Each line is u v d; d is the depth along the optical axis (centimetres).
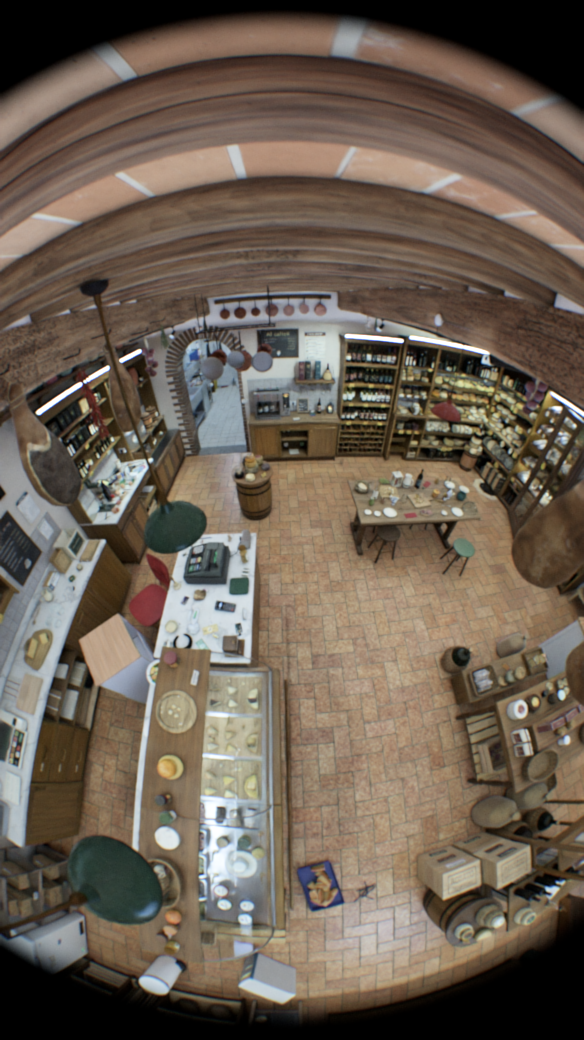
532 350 62.2
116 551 331.6
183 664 142.5
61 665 186.7
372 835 128.2
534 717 125.6
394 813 140.7
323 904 76.8
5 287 26.1
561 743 98.9
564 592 271.3
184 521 120.4
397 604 299.2
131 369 370.0
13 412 66.7
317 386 452.8
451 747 176.2
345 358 385.5
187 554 250.9
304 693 235.2
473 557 338.1
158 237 30.0
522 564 72.6
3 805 64.7
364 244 47.9
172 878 52.0
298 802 158.8
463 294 91.6
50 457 84.0
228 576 232.2
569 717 96.5
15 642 168.7
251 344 396.5
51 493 87.3
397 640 267.4
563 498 55.6
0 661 146.0
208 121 5.6
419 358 381.1
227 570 233.0
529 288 46.5
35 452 76.8
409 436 484.8
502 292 68.8
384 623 283.6
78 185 8.8
